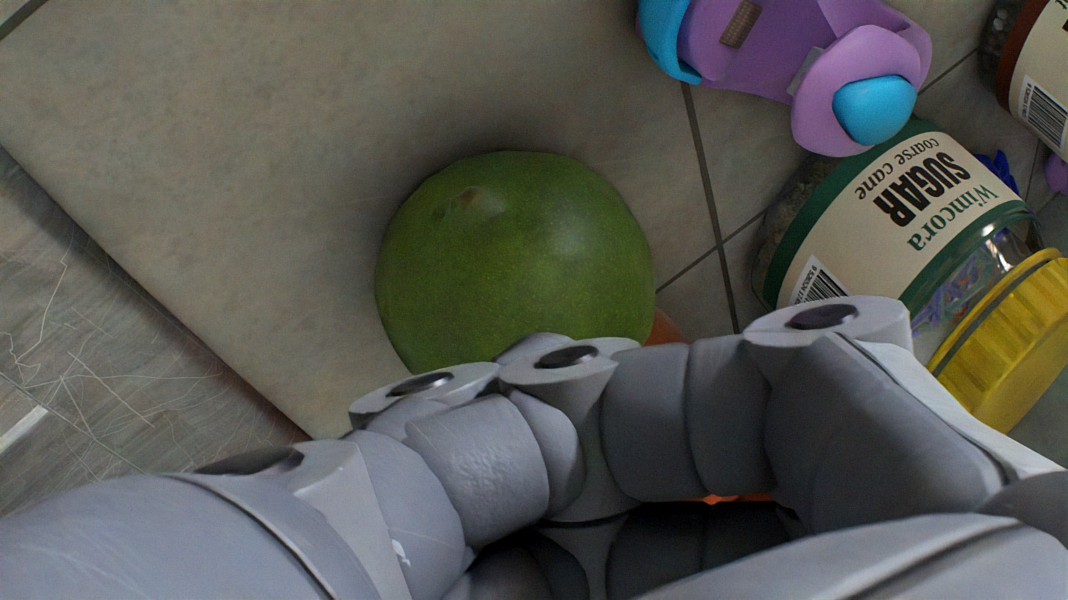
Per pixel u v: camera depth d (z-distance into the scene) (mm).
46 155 168
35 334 191
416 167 229
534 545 105
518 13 213
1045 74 308
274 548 52
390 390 115
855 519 60
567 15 221
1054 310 267
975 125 386
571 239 200
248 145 197
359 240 235
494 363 113
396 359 275
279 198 212
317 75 195
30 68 154
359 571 62
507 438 94
